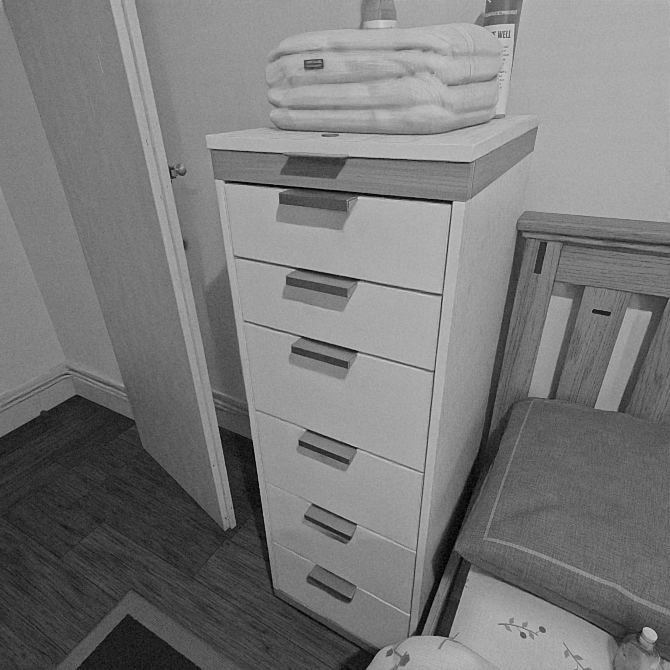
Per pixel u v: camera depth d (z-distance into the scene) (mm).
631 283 894
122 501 1622
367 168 578
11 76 1434
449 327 618
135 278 1214
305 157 616
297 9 1052
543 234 918
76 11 899
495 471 836
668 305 884
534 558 682
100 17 846
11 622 1272
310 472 925
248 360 873
